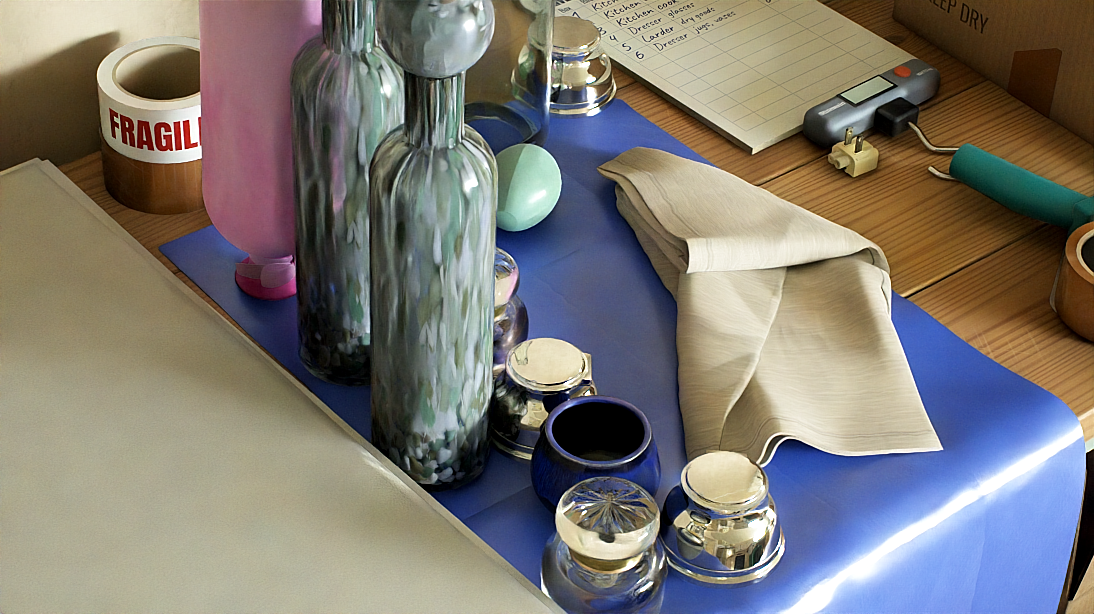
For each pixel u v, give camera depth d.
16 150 1.818
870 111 1.891
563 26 1.905
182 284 1.658
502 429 1.570
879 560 1.524
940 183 1.853
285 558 1.444
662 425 1.605
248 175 1.588
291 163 1.583
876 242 1.787
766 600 1.476
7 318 1.619
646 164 1.811
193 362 1.589
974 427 1.608
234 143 1.575
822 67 1.970
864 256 1.750
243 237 1.627
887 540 1.530
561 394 1.553
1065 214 1.769
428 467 1.525
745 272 1.721
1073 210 1.763
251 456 1.516
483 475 1.559
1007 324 1.712
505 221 1.743
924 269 1.762
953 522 1.564
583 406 1.533
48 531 1.454
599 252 1.760
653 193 1.772
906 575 1.544
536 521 1.525
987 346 1.691
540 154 1.760
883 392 1.629
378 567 1.440
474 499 1.540
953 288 1.744
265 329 1.672
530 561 1.496
